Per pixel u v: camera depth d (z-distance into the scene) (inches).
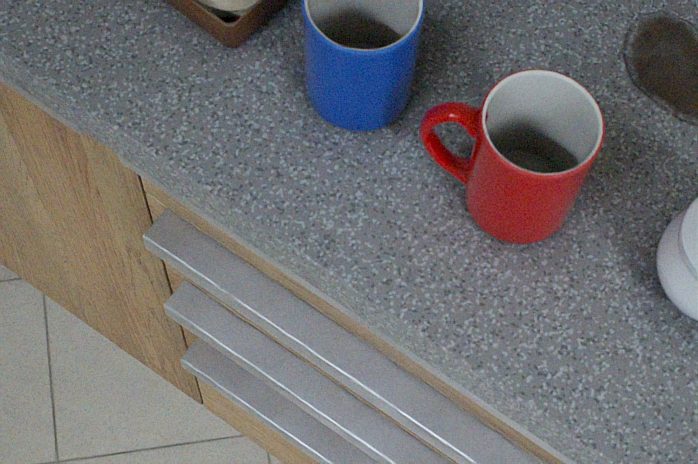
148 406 66.44
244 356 43.54
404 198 31.49
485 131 27.98
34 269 58.46
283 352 43.70
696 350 30.58
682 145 32.68
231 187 31.23
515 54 33.32
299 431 48.62
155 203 39.42
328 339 37.91
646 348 30.49
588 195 31.92
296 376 43.41
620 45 33.68
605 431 29.63
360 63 28.88
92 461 65.12
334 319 37.95
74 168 41.66
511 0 33.94
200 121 31.84
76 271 53.58
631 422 29.76
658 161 32.45
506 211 29.59
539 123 30.60
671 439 29.68
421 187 31.64
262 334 43.89
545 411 29.70
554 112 29.96
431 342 30.21
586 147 29.49
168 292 47.17
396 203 31.42
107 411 66.16
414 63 30.50
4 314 67.70
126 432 65.83
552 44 33.52
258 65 32.58
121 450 65.45
